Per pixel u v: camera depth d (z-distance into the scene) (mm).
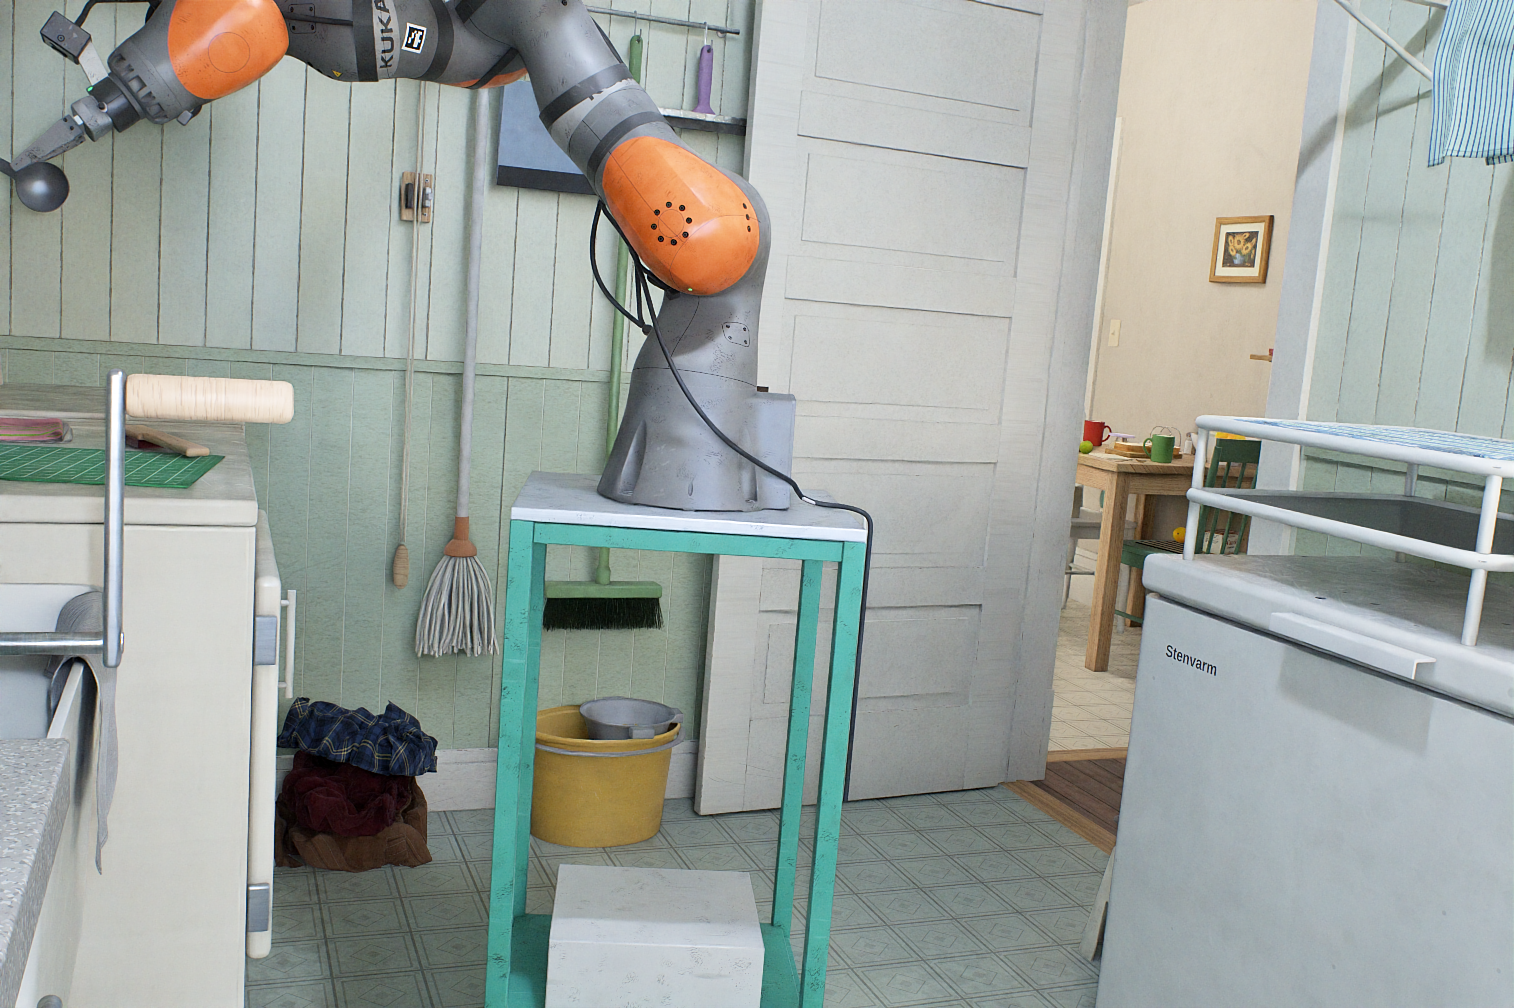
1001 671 3526
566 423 3105
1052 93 3310
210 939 1618
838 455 3214
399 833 2798
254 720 1678
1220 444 4550
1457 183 2293
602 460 3148
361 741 2776
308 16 1706
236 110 2762
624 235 1878
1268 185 5156
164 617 1543
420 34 1781
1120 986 2172
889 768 3422
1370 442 1751
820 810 1792
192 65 1634
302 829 2783
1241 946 1921
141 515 1518
